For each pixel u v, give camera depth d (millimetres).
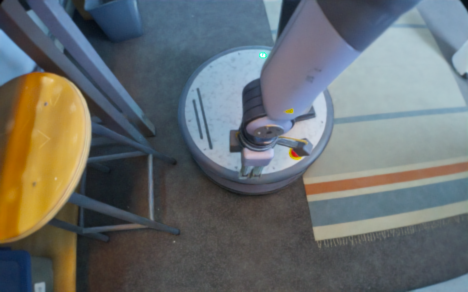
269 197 948
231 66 831
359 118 1027
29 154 370
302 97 234
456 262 828
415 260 846
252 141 347
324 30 165
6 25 321
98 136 1065
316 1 158
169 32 1227
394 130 1003
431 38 1153
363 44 168
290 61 205
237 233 913
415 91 1057
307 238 895
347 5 142
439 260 838
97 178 1005
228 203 948
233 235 912
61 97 398
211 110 783
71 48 528
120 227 725
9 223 335
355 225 896
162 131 1056
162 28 1239
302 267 866
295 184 959
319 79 208
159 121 1071
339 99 1059
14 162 368
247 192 869
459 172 932
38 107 396
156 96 1111
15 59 912
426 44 1140
